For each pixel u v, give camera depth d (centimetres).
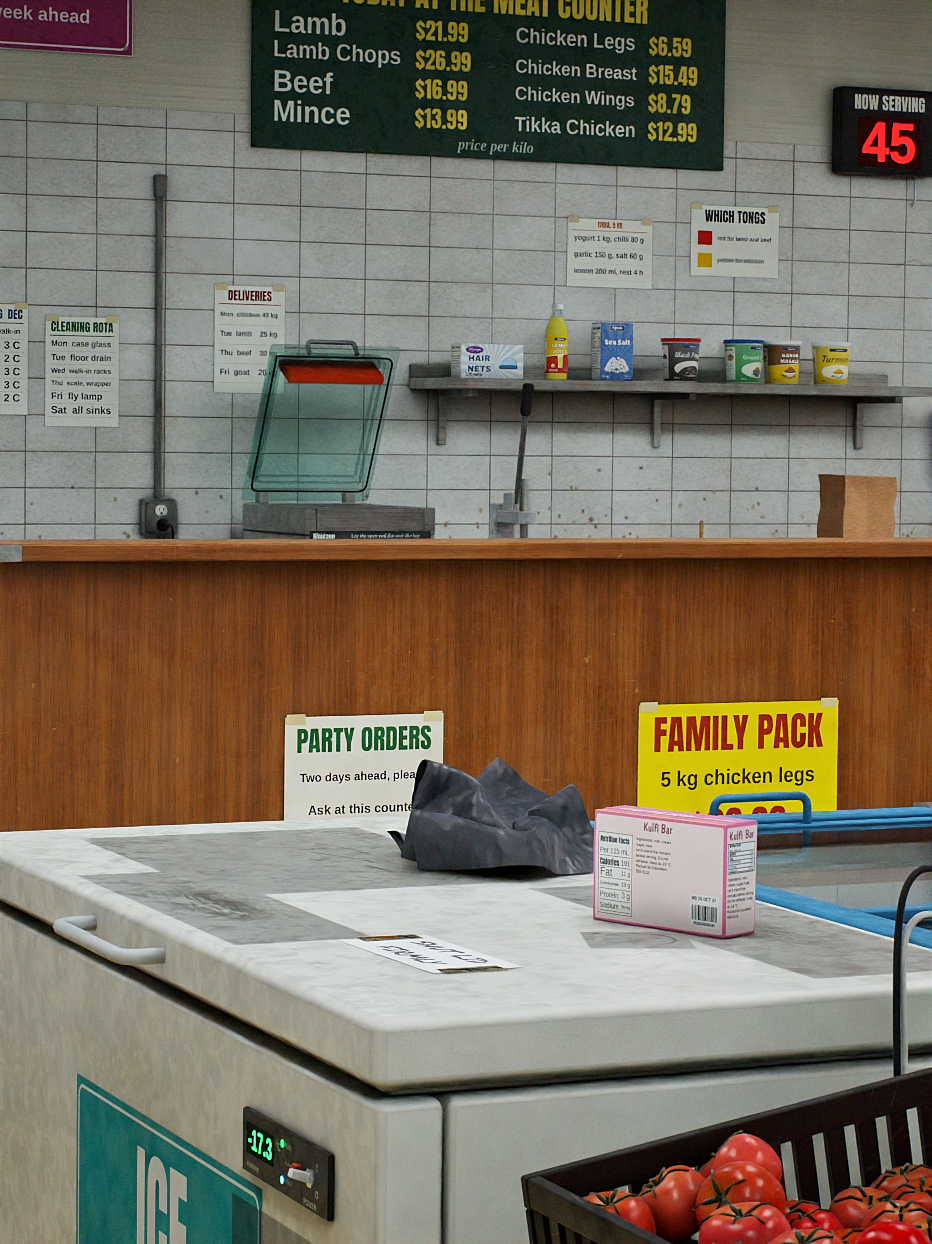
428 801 358.5
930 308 992.8
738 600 591.5
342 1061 268.3
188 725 548.8
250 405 903.1
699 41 953.2
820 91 972.9
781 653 595.8
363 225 914.0
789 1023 277.7
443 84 920.2
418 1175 264.1
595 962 291.8
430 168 921.5
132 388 888.6
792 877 421.9
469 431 931.2
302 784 557.8
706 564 588.3
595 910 317.1
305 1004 276.0
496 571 571.0
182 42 889.2
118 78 882.3
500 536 895.6
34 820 538.6
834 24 973.6
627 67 944.0
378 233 916.0
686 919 309.0
